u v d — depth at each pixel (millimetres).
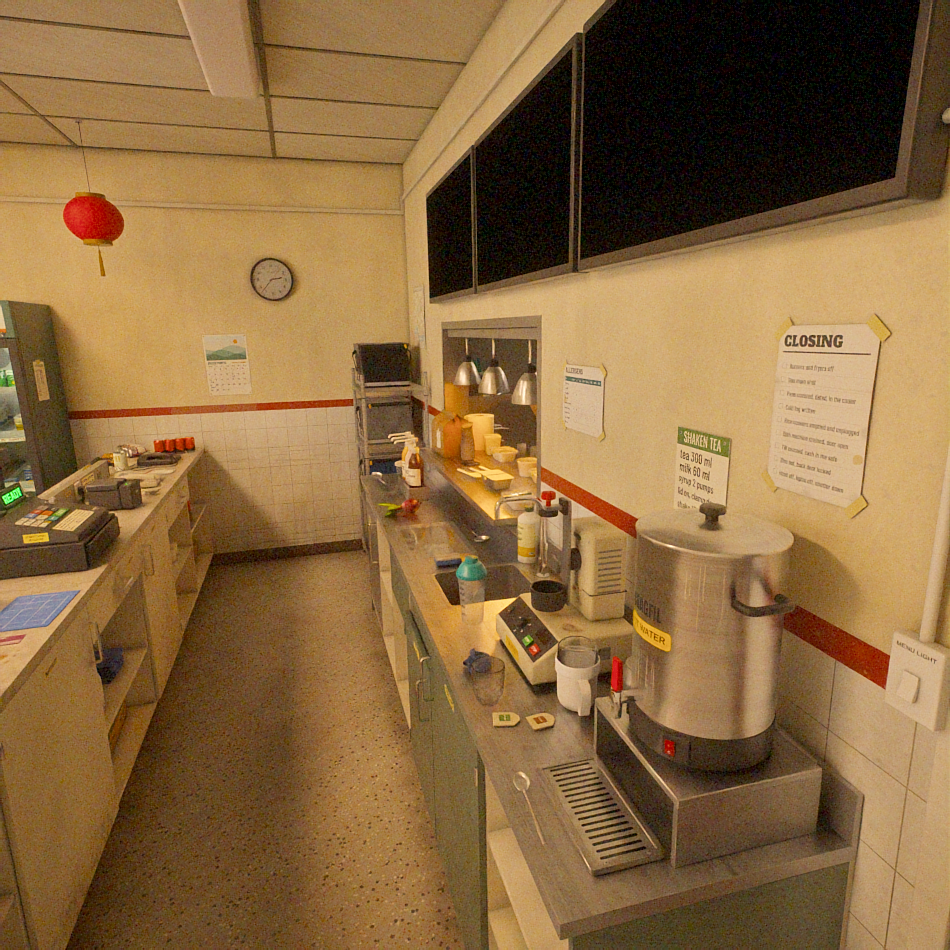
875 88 882
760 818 1077
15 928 1582
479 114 2807
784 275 1150
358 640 3720
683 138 1301
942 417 891
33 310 4023
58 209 4204
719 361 1343
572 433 2105
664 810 1174
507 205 2355
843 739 1107
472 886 1582
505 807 1206
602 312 1834
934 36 810
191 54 2798
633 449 1722
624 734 1187
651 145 1414
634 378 1688
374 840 2268
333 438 4993
